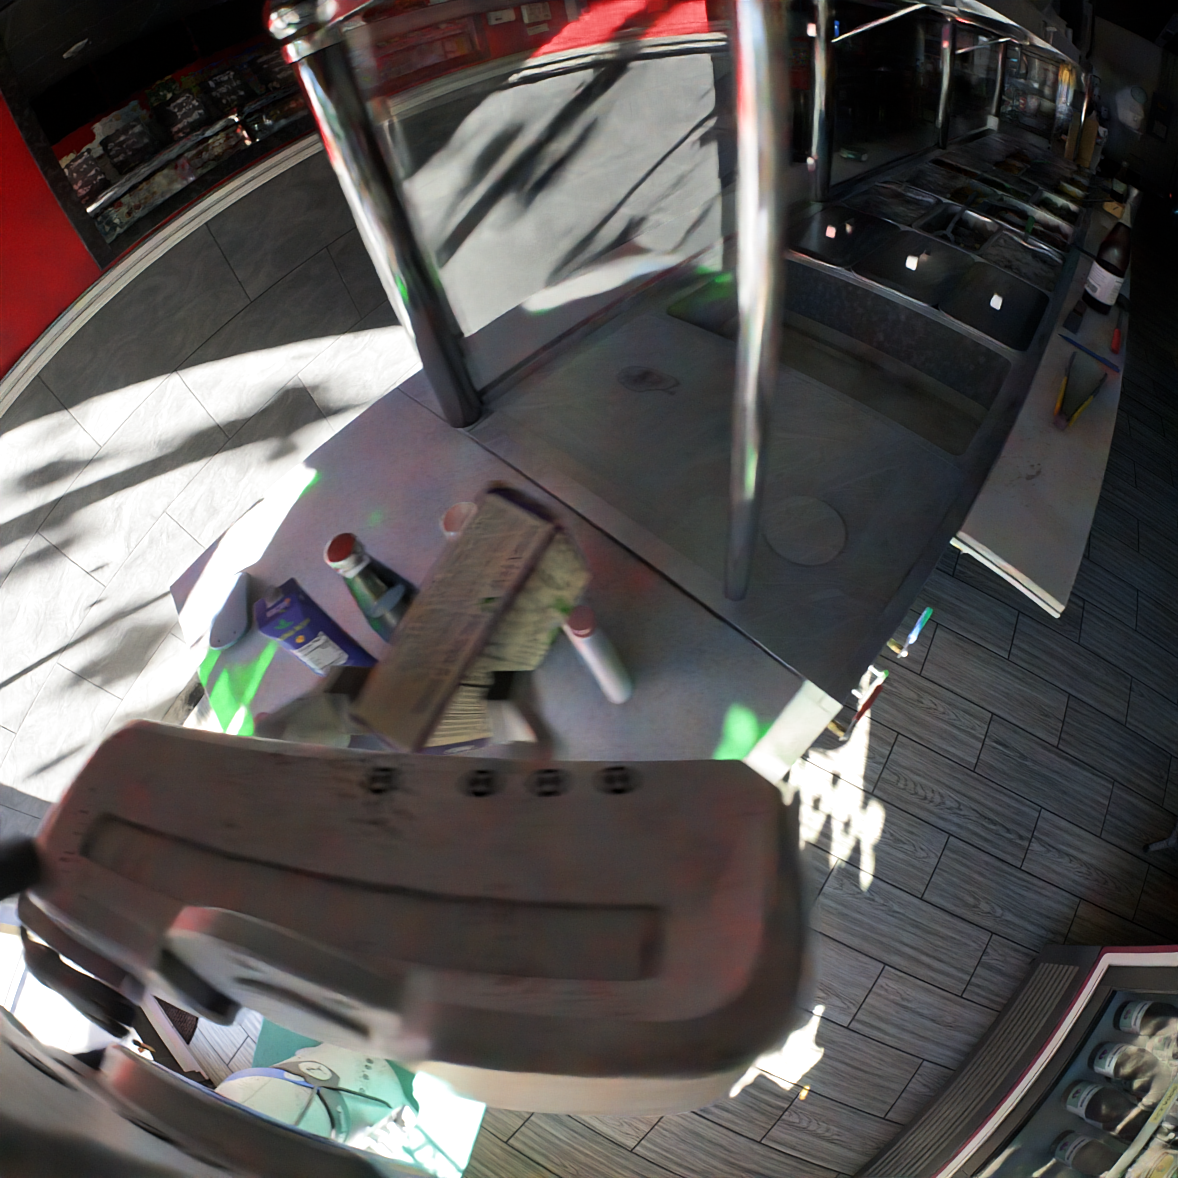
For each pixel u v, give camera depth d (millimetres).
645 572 562
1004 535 513
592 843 100
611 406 697
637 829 103
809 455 608
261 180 1061
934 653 1359
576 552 189
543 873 95
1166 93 2175
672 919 85
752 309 258
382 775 116
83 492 1058
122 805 99
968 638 1360
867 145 1248
